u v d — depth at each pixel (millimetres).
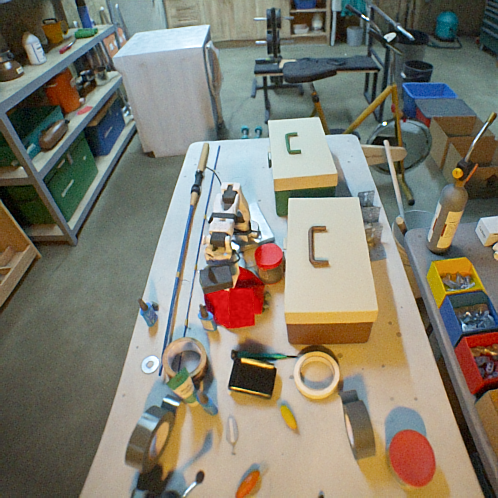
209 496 552
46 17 2318
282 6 4540
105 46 2836
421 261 995
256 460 594
